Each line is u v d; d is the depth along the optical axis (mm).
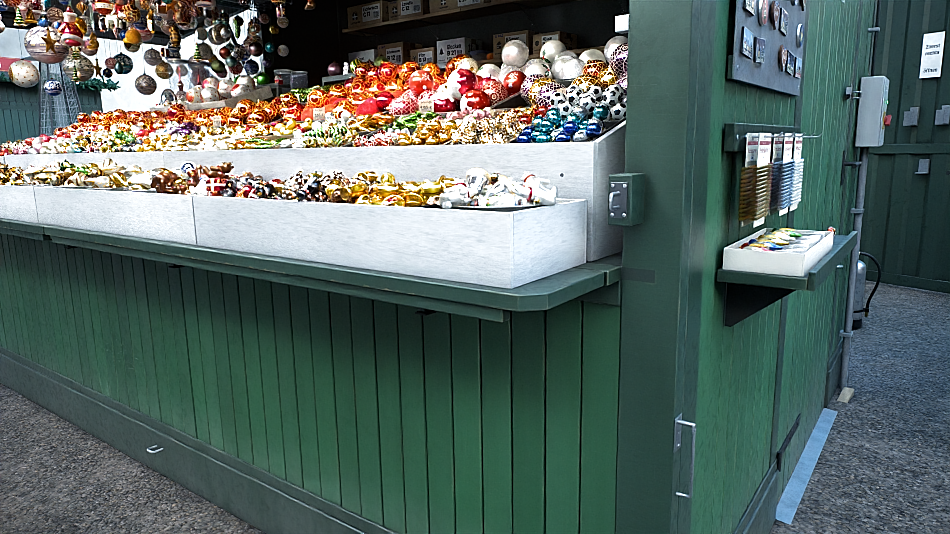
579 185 1104
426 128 1333
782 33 1357
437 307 980
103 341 2373
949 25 4338
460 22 4126
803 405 2197
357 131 1626
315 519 1703
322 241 1146
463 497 1381
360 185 1133
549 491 1239
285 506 1781
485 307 924
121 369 2318
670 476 1076
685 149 976
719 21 1057
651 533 1115
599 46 3588
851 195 2766
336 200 1127
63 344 2618
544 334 1191
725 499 1413
